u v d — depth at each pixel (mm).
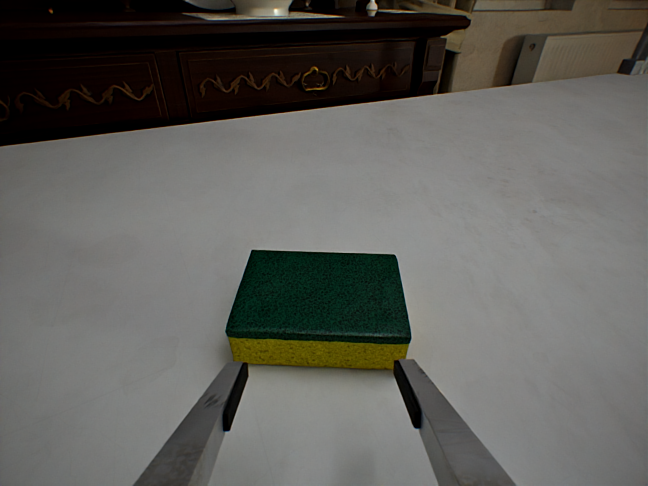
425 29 838
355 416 180
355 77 867
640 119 617
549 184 402
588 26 1872
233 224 326
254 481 155
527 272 274
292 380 196
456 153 477
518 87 819
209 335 221
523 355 211
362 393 190
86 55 641
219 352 210
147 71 675
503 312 239
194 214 340
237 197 369
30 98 620
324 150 481
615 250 299
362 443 169
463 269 276
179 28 623
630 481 157
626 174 426
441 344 217
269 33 693
